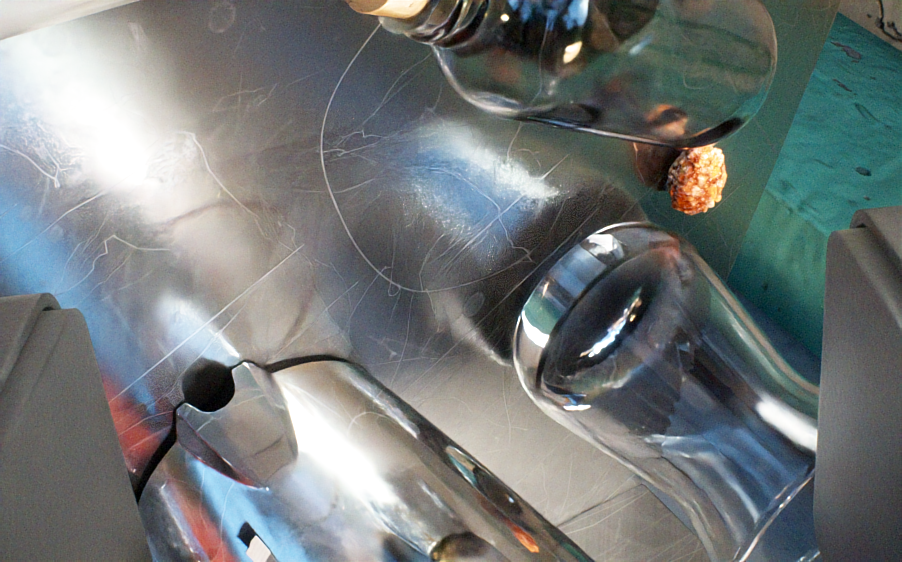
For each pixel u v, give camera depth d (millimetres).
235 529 251
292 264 261
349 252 270
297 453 257
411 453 261
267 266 257
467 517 246
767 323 721
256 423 261
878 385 82
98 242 225
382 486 250
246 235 248
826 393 95
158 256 236
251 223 246
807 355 704
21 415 77
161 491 268
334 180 254
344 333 287
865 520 88
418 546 238
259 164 238
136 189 223
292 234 256
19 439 77
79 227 220
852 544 91
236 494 255
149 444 268
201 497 259
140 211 227
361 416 268
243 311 261
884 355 80
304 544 242
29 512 77
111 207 222
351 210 263
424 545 238
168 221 232
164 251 236
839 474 93
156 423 265
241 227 245
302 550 241
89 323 235
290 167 244
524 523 252
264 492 252
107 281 232
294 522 246
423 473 255
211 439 261
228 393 274
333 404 270
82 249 224
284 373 277
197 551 255
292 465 255
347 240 268
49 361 84
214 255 245
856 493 89
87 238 223
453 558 236
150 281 239
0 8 110
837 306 90
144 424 263
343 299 279
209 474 261
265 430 260
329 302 276
